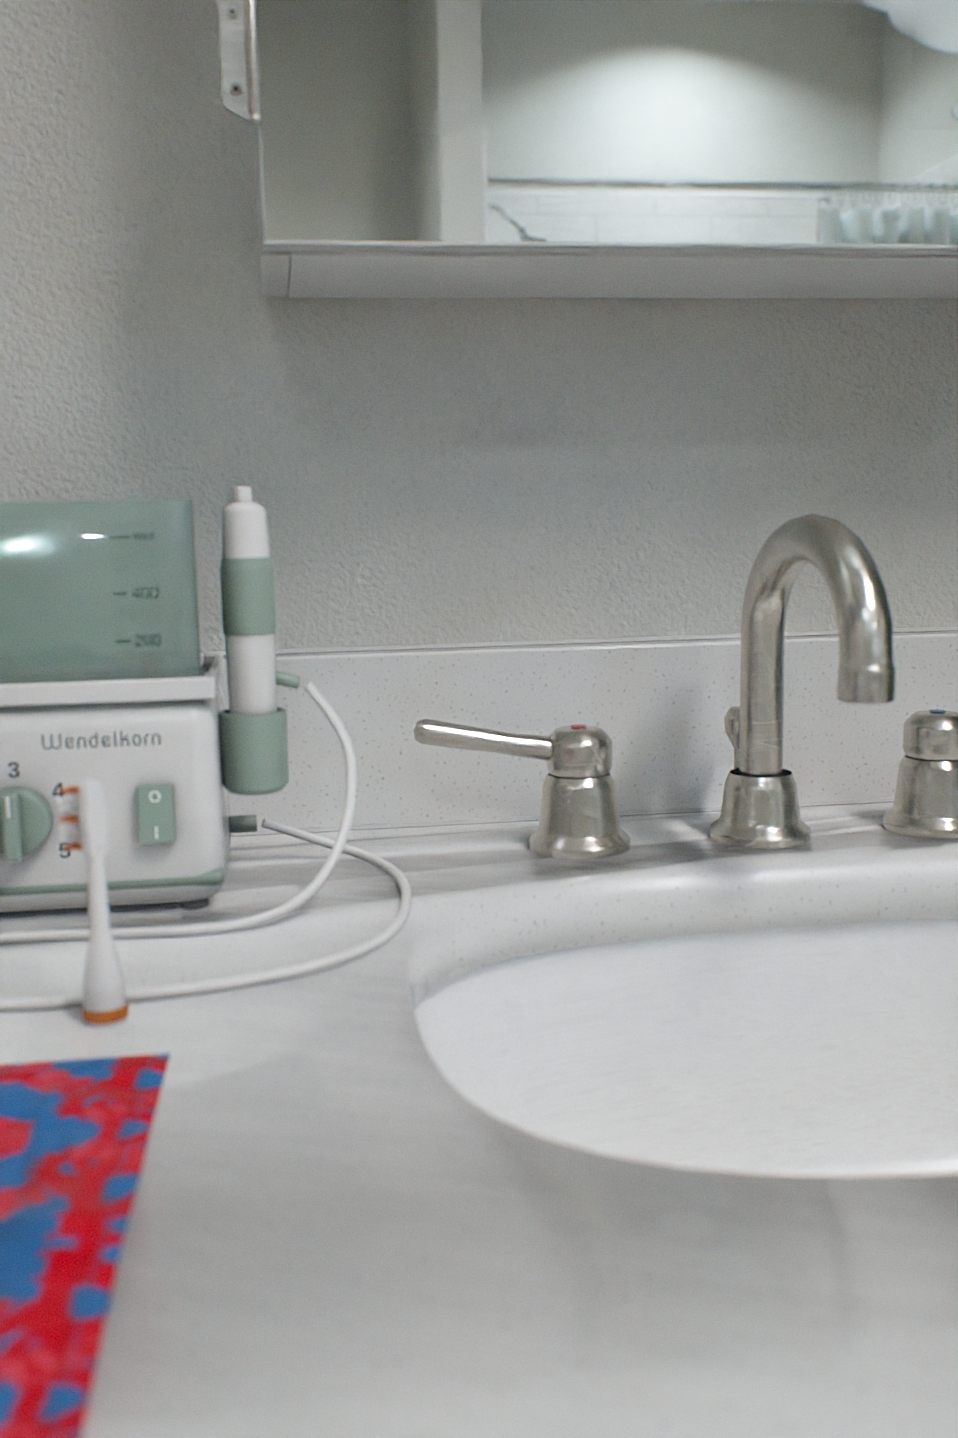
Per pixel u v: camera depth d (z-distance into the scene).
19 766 0.588
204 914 0.608
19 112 0.702
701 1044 0.673
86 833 0.466
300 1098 0.415
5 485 0.730
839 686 0.587
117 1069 0.437
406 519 0.763
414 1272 0.319
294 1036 0.464
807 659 0.788
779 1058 0.681
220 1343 0.293
